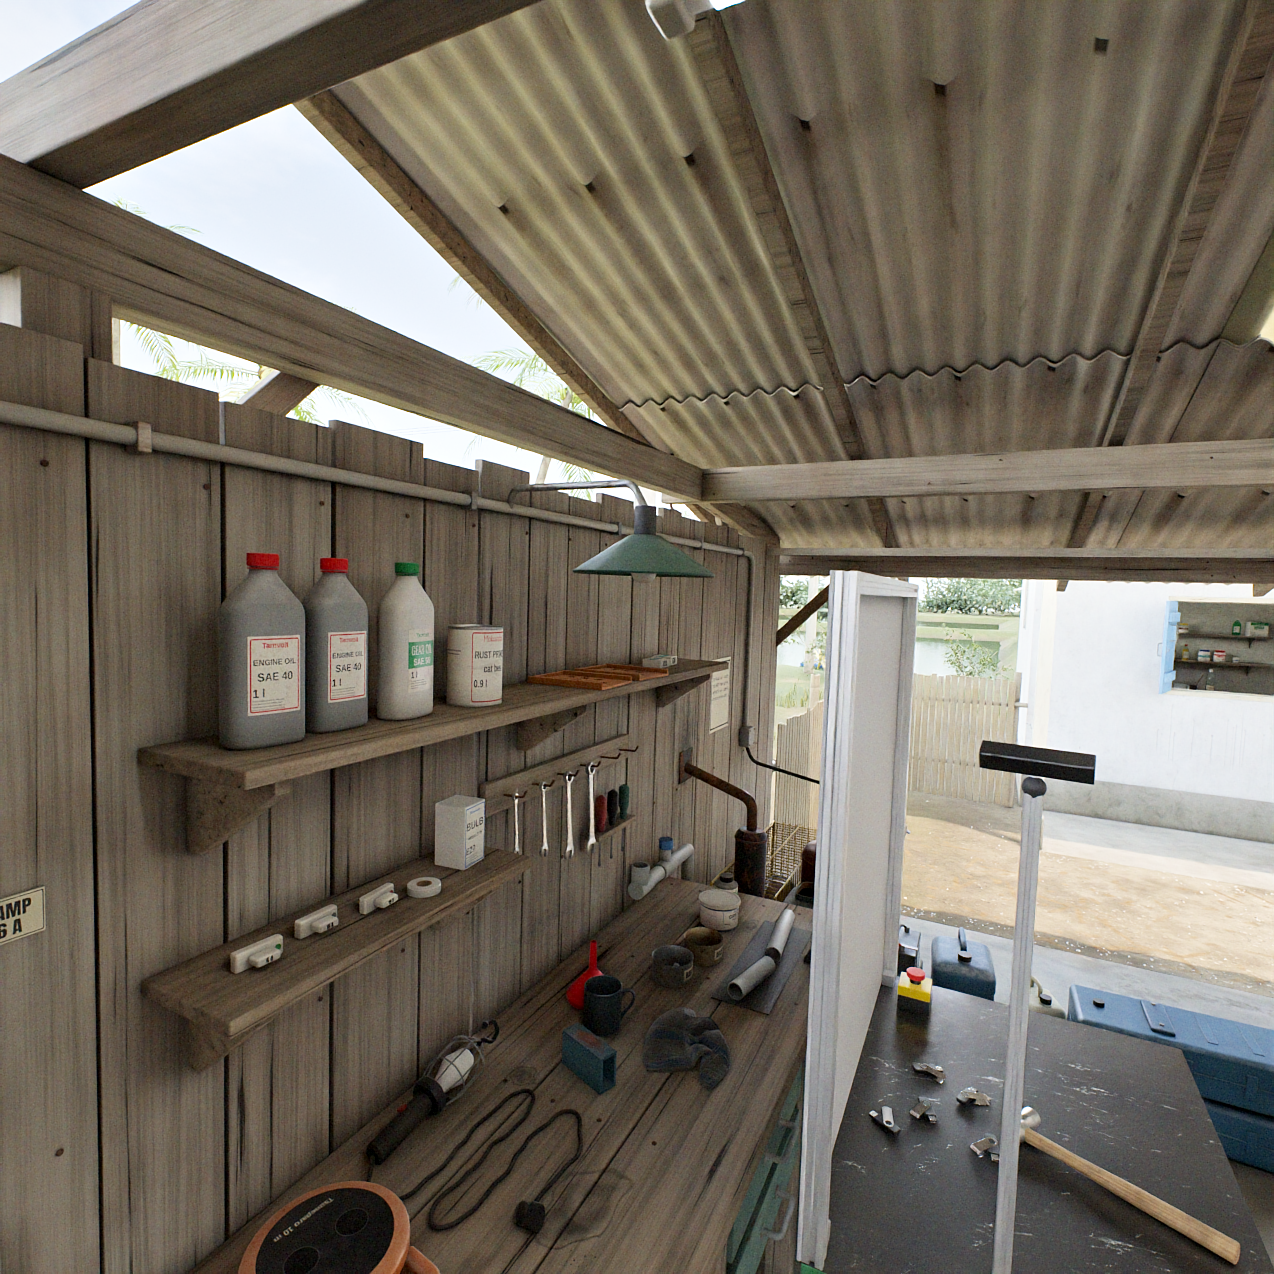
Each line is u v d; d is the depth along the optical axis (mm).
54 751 809
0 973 777
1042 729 5193
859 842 1275
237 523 987
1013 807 6281
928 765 6482
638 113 1326
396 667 1098
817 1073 977
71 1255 856
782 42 1158
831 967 961
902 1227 1060
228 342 1011
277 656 907
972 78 1187
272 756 864
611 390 2366
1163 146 1261
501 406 1555
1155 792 5854
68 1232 851
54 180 817
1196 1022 2511
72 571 815
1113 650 5951
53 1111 830
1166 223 1396
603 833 1878
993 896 4376
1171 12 1034
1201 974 3525
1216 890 4582
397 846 1292
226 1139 1035
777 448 2565
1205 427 2067
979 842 5344
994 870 4798
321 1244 941
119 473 852
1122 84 1163
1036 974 3476
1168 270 1407
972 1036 1528
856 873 1264
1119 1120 1294
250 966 940
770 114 1291
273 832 1065
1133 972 3525
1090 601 6009
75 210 836
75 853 834
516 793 1520
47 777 805
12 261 787
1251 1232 1072
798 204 1485
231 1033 828
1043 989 2955
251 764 824
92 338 840
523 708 1259
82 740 834
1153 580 2796
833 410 2117
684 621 2418
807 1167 989
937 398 2109
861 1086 1361
